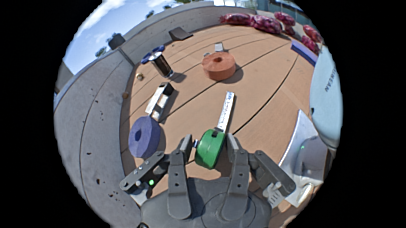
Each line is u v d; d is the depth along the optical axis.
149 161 0.061
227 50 0.313
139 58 0.798
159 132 0.206
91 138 0.110
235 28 0.537
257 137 0.137
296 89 0.134
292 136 0.095
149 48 0.779
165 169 0.072
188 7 2.383
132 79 0.531
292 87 0.143
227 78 0.223
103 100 0.238
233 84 0.212
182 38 0.590
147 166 0.054
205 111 0.200
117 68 0.443
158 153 0.071
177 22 0.663
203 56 0.328
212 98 0.211
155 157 0.067
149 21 2.269
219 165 0.137
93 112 0.157
